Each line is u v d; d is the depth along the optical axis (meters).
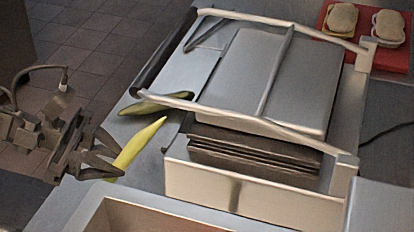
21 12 2.523
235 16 1.107
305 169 0.877
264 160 0.894
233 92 0.929
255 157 0.897
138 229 0.698
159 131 1.142
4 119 0.856
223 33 1.455
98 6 3.384
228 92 0.929
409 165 1.068
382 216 0.509
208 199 0.944
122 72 2.827
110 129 1.146
